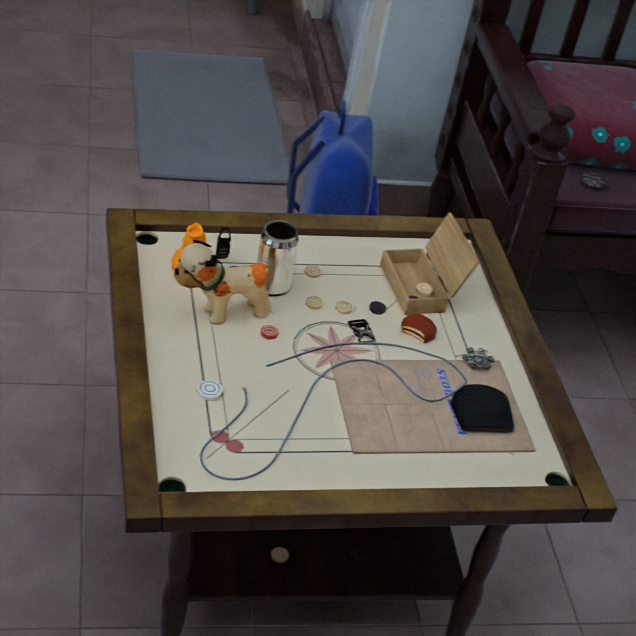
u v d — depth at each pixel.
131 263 2.143
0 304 2.776
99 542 2.312
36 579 2.229
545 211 2.510
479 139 2.830
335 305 2.161
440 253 2.221
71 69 3.592
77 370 2.651
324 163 2.752
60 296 2.826
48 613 2.178
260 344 2.055
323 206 2.791
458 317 2.184
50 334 2.725
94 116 3.419
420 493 1.830
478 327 2.171
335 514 1.777
